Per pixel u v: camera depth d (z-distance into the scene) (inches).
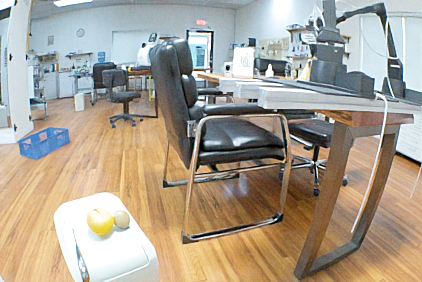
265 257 40.15
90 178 66.26
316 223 30.35
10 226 36.99
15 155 76.50
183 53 35.70
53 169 69.08
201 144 42.91
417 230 39.40
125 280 18.80
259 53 252.35
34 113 163.45
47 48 235.08
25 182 57.60
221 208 56.40
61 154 82.34
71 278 29.89
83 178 65.74
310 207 56.17
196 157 38.53
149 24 273.96
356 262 35.37
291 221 50.94
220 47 314.20
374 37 113.23
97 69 179.27
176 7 276.79
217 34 306.67
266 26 233.53
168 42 35.78
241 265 38.32
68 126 122.99
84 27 245.58
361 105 22.06
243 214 54.10
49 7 189.36
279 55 217.88
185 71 37.00
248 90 23.94
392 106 24.57
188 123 37.97
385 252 35.85
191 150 40.26
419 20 75.20
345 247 37.88
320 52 26.01
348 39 132.58
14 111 90.58
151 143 99.68
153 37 133.33
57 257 33.64
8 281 22.68
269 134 47.55
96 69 178.96
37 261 30.72
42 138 100.21
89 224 19.21
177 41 34.95
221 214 53.99
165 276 34.92
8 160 70.81
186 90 37.76
